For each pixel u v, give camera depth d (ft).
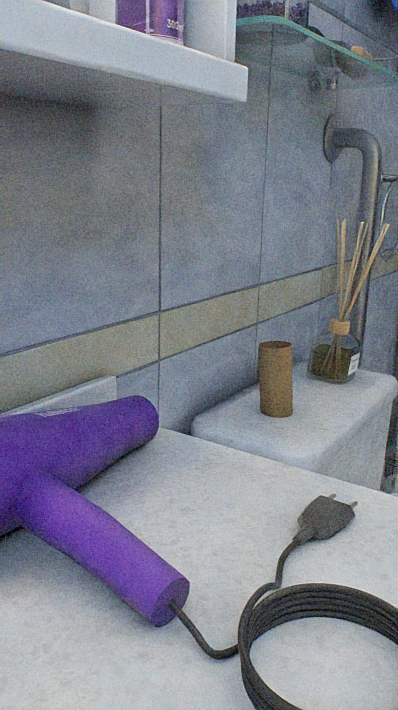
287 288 3.328
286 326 3.405
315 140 3.297
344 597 1.186
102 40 1.166
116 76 1.252
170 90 1.439
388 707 1.004
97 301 2.072
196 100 1.619
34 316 1.849
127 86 1.393
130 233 2.153
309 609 1.201
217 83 1.509
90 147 1.920
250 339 3.069
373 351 4.901
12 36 1.000
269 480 1.744
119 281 2.149
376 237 4.460
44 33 1.052
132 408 1.827
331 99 3.378
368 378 3.200
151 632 1.154
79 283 1.985
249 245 2.889
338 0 3.230
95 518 1.265
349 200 3.874
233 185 2.674
